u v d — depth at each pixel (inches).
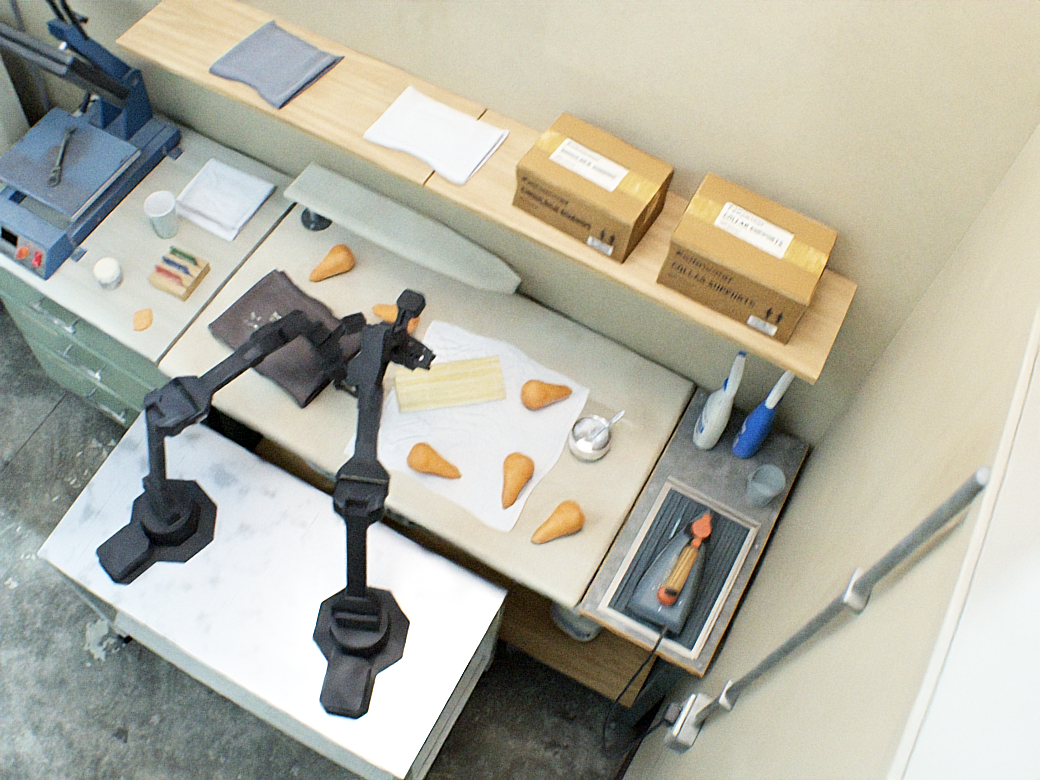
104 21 94.94
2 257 91.81
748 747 49.29
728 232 65.98
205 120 100.15
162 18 80.41
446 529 82.05
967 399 41.93
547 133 70.15
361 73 78.39
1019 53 50.72
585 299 91.09
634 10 62.88
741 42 60.58
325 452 84.55
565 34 67.51
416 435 86.10
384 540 87.50
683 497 85.49
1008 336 39.80
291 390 85.61
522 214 72.23
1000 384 37.62
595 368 91.06
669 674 85.48
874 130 60.43
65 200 89.85
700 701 68.99
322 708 79.46
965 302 52.53
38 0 98.06
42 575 110.49
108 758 100.77
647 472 86.39
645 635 79.35
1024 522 30.73
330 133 74.80
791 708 44.86
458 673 82.06
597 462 86.29
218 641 81.41
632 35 64.63
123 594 82.55
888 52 55.47
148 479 80.35
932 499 39.64
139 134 98.63
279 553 85.96
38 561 111.29
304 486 89.40
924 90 56.13
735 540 83.83
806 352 68.29
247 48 78.48
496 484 84.43
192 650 80.76
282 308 89.86
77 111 102.25
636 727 108.30
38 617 107.87
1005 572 29.77
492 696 108.85
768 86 62.20
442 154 74.13
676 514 84.63
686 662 78.44
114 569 81.48
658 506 85.04
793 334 68.96
